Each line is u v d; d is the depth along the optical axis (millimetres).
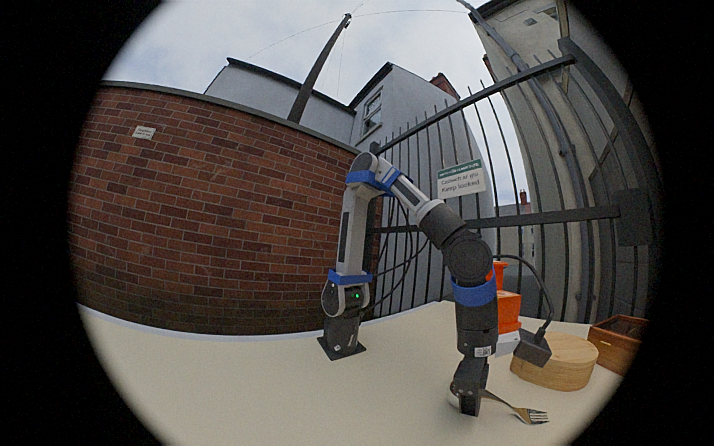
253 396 124
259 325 951
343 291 286
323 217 1374
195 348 158
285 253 1151
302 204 1268
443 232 195
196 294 718
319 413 127
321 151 1404
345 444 87
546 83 822
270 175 1120
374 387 188
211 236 835
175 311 597
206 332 704
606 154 335
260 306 983
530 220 519
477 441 69
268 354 224
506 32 1029
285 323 1072
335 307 274
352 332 285
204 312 729
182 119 668
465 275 164
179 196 701
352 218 323
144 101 413
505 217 618
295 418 111
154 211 579
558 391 80
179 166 693
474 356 134
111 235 334
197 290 727
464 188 819
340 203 1488
